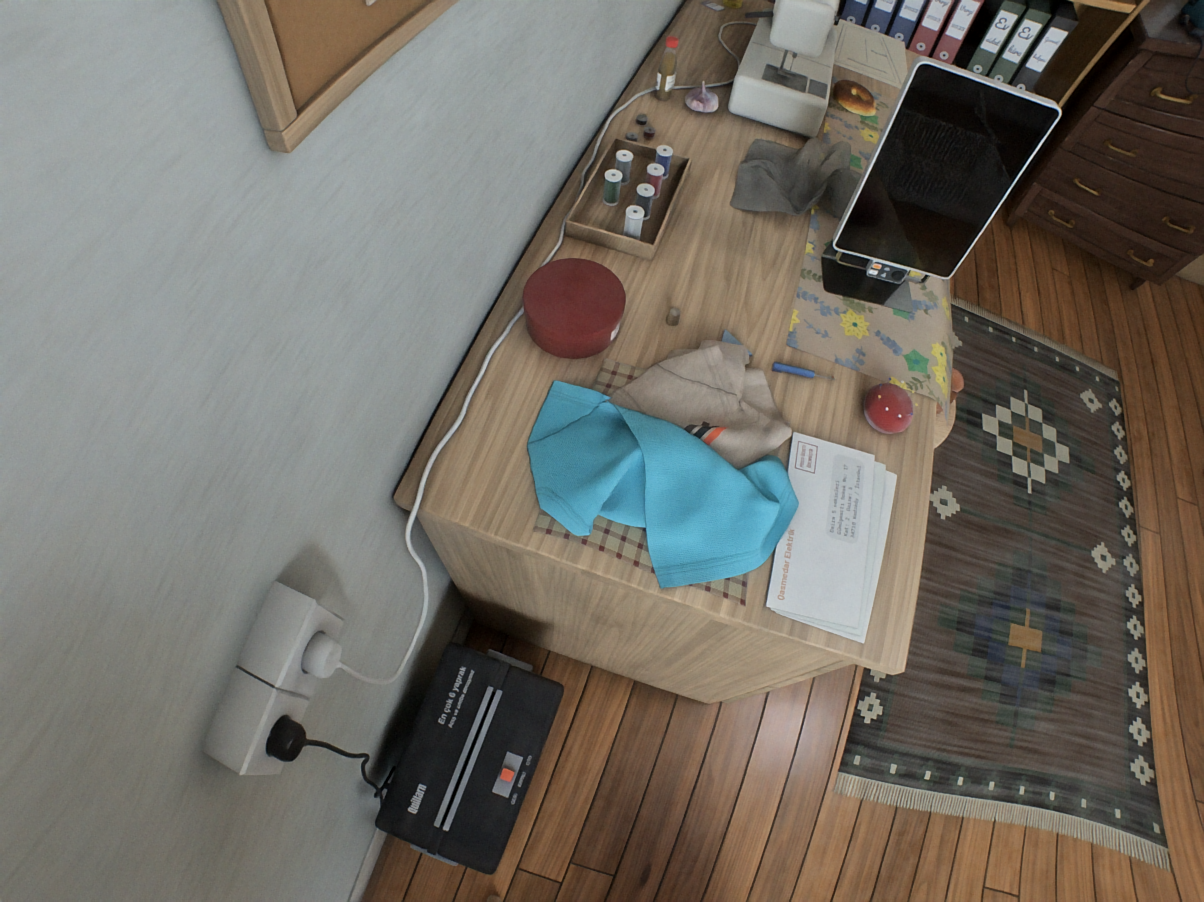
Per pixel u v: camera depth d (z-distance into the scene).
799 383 0.791
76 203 0.205
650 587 0.665
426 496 0.694
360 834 0.965
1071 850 1.162
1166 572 1.505
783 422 0.761
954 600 1.441
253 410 0.398
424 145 0.492
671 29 1.194
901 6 1.660
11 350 0.199
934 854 1.162
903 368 0.815
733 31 1.215
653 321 0.819
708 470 0.694
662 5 1.099
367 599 0.722
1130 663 1.371
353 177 0.413
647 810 1.208
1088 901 1.117
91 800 0.304
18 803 0.258
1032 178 1.886
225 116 0.269
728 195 0.941
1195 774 1.252
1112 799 1.212
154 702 0.352
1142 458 1.687
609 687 1.323
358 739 0.828
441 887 1.104
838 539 0.696
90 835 0.310
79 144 0.197
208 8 0.226
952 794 1.223
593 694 1.314
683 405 0.746
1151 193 1.691
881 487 0.730
